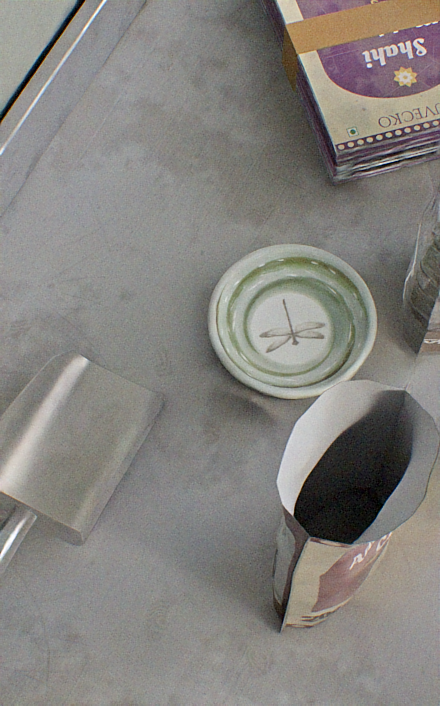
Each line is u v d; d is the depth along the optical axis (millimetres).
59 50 907
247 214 934
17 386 890
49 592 844
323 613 817
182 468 873
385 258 924
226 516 862
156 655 832
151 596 844
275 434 881
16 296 912
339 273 898
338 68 924
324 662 831
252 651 833
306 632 838
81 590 845
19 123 888
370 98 917
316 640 836
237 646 834
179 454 876
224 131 956
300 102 963
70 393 887
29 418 873
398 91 919
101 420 882
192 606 842
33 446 874
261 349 890
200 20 988
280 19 948
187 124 958
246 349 889
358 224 933
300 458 714
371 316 883
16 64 884
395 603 844
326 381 873
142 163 947
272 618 840
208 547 855
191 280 917
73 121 958
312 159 950
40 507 862
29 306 909
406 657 833
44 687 824
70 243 925
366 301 888
